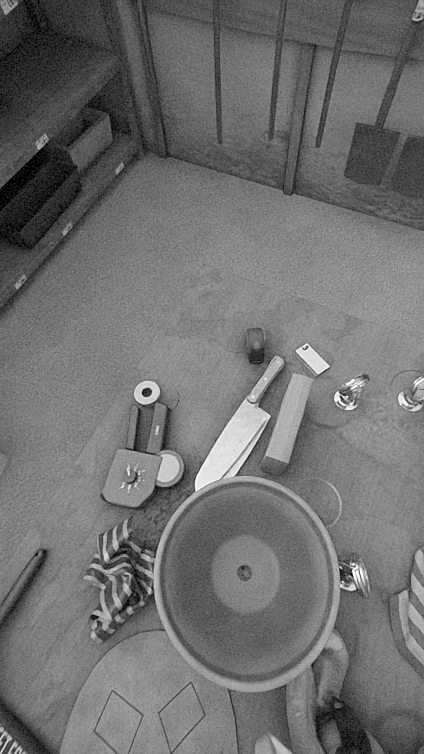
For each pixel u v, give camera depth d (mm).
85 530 803
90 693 687
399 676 683
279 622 685
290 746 654
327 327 992
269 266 2177
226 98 2137
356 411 890
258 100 2069
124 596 687
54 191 2337
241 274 2161
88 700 684
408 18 1575
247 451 851
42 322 2075
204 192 2459
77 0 2130
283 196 2411
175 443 875
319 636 603
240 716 668
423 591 711
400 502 800
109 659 704
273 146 2233
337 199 2317
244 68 1979
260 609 718
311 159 2194
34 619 739
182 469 817
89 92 2030
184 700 676
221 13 1810
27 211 2218
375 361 944
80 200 2299
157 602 629
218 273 1086
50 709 687
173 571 688
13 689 701
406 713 668
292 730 607
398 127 1882
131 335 2016
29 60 2130
